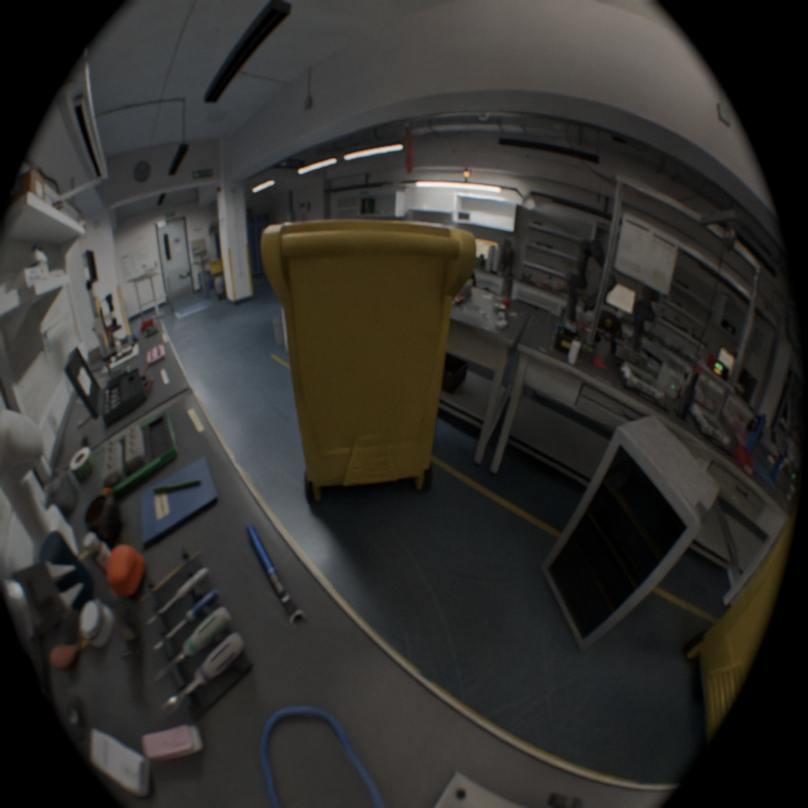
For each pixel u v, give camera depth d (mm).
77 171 764
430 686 292
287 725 230
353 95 1927
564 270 3506
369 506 1572
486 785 175
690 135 485
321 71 1974
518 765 187
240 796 136
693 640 531
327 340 1079
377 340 1123
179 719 181
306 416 1211
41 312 423
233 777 153
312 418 1247
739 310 1375
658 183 1875
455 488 1708
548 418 2035
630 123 845
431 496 1652
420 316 1106
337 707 260
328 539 1378
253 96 2363
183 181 3212
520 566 1267
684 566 988
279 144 2798
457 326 1602
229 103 2322
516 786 165
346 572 1243
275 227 741
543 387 1363
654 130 720
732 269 1353
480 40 1114
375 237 815
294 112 2430
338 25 1362
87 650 161
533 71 1036
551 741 589
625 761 363
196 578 325
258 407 2269
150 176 2626
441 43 1278
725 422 897
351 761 199
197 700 205
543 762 181
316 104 2207
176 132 2431
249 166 3407
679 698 412
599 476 874
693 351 2262
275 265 766
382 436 1361
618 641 828
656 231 942
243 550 423
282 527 1398
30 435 154
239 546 427
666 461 625
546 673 824
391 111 1938
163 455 536
